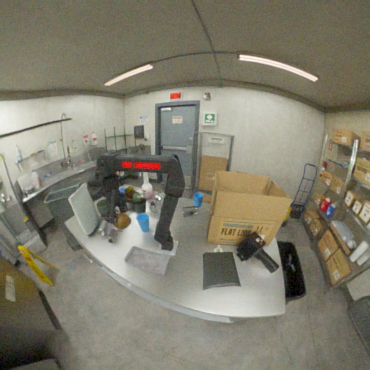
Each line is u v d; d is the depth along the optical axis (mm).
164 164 355
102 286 802
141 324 531
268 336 301
